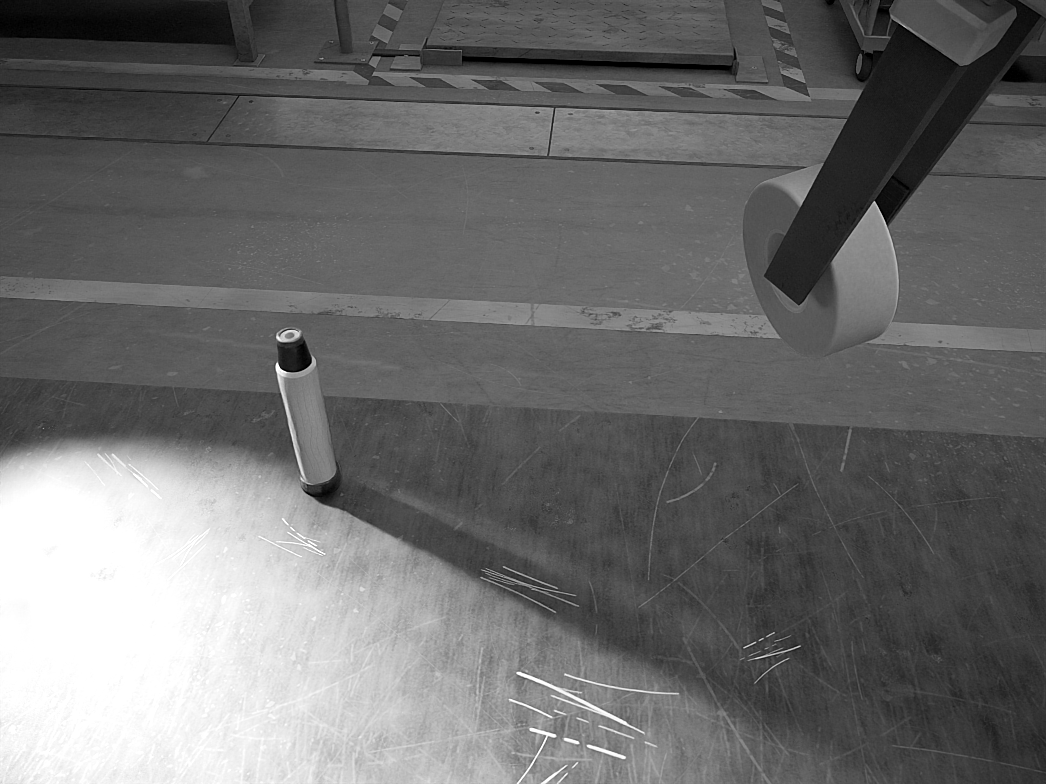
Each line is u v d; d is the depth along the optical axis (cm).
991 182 255.1
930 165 32.0
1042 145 270.3
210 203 247.2
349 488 69.6
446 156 265.8
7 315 211.9
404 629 60.6
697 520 67.3
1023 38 27.9
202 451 72.4
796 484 69.9
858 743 54.9
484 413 75.5
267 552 65.2
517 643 59.9
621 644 59.8
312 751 54.6
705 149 268.6
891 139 26.8
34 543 65.8
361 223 240.0
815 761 54.1
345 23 309.8
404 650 59.5
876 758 54.3
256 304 214.8
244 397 76.9
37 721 56.0
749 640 60.0
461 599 62.3
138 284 220.5
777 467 71.1
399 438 73.4
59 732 55.4
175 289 219.1
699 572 64.0
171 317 211.4
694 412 188.5
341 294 217.6
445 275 223.2
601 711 56.3
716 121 281.3
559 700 57.0
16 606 61.9
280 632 60.5
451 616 61.4
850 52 318.9
